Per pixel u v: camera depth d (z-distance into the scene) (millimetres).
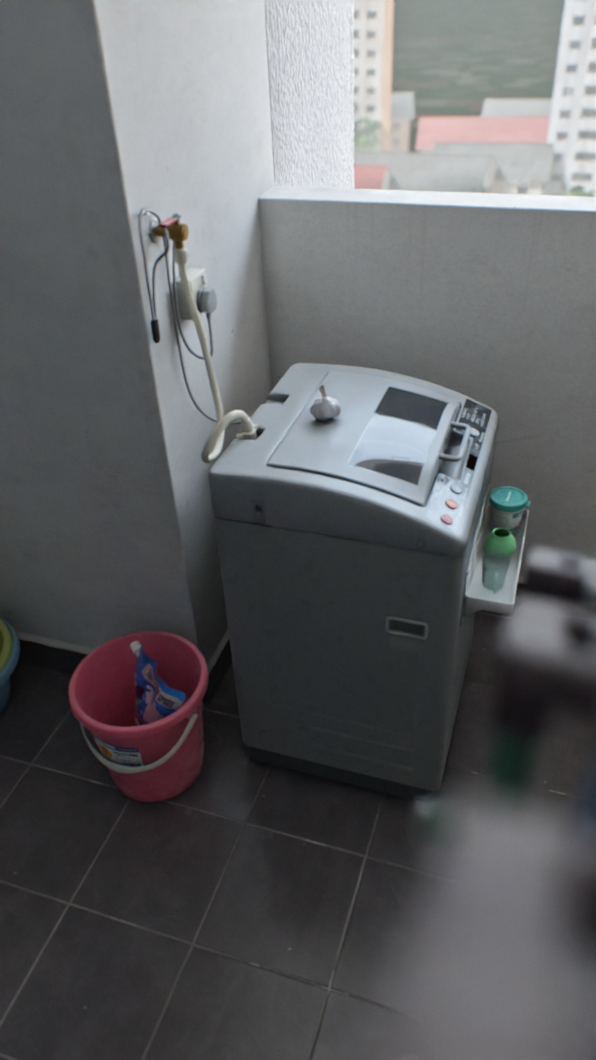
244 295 2019
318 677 1754
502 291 1946
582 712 279
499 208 1840
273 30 1936
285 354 2237
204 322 1818
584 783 1944
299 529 1523
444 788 1949
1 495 1989
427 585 1504
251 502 1522
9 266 1588
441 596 1508
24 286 1605
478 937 127
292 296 2129
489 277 1937
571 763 1993
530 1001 113
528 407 2098
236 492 1520
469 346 2053
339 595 1591
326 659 1712
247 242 1985
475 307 1990
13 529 2050
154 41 1436
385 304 2060
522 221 1840
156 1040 1519
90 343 1634
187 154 1619
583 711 279
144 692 1877
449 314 2021
